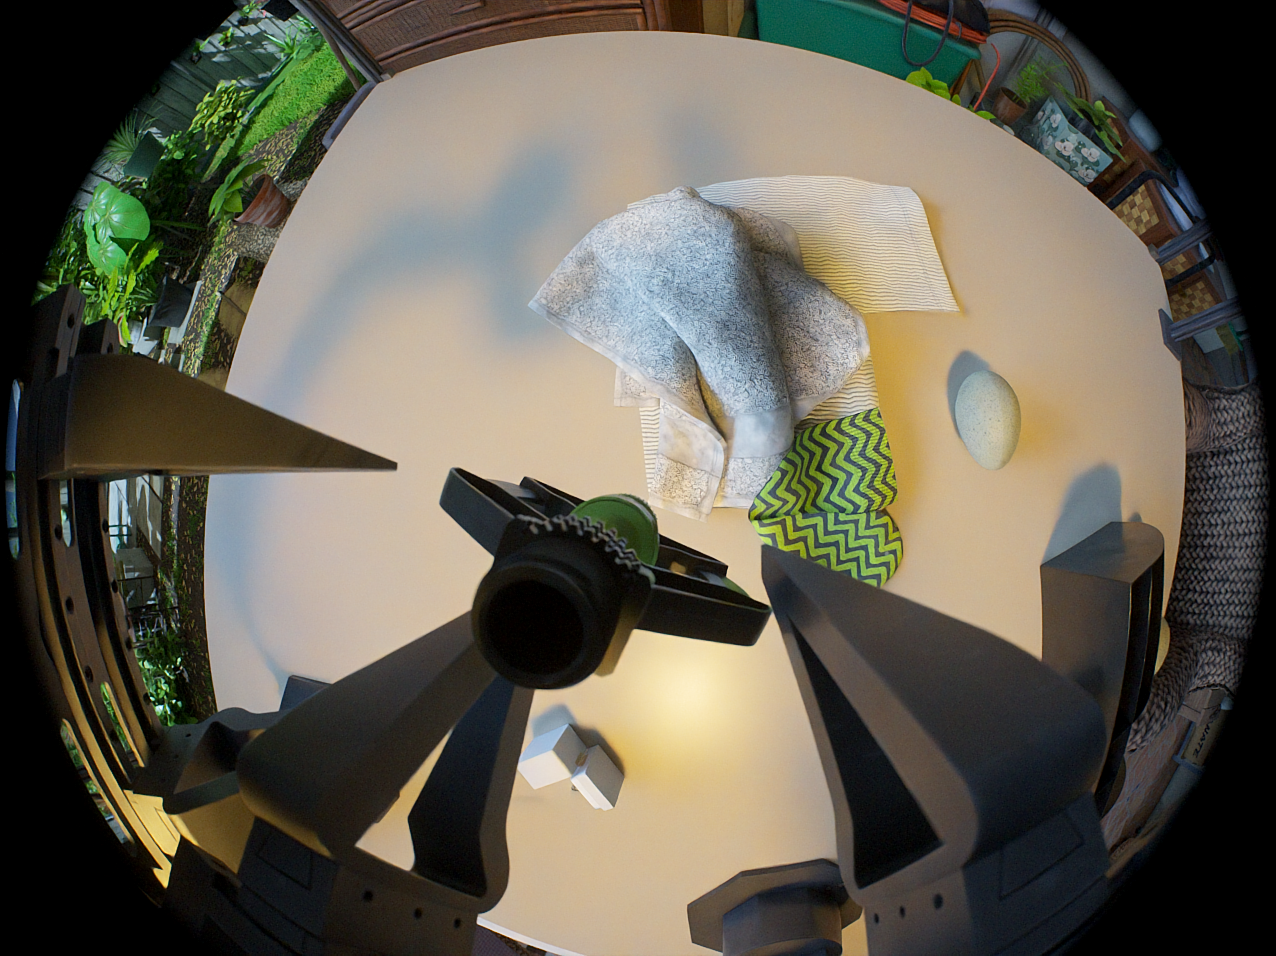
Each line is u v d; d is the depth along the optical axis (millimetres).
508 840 348
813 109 308
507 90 364
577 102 348
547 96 355
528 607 73
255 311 422
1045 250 266
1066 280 262
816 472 301
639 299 305
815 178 305
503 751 70
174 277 1721
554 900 341
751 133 319
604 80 345
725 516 322
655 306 276
